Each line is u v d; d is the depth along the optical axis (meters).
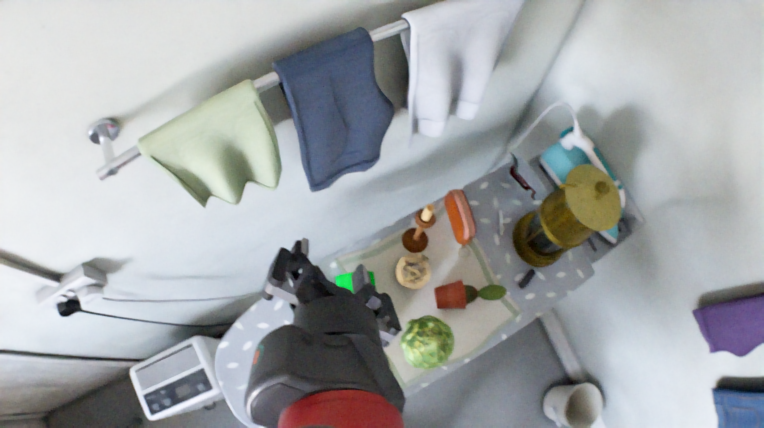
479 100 0.609
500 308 0.766
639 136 0.657
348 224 1.232
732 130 0.392
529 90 0.911
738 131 0.377
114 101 0.413
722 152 0.437
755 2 0.209
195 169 0.488
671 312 0.739
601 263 1.003
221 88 0.486
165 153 0.435
